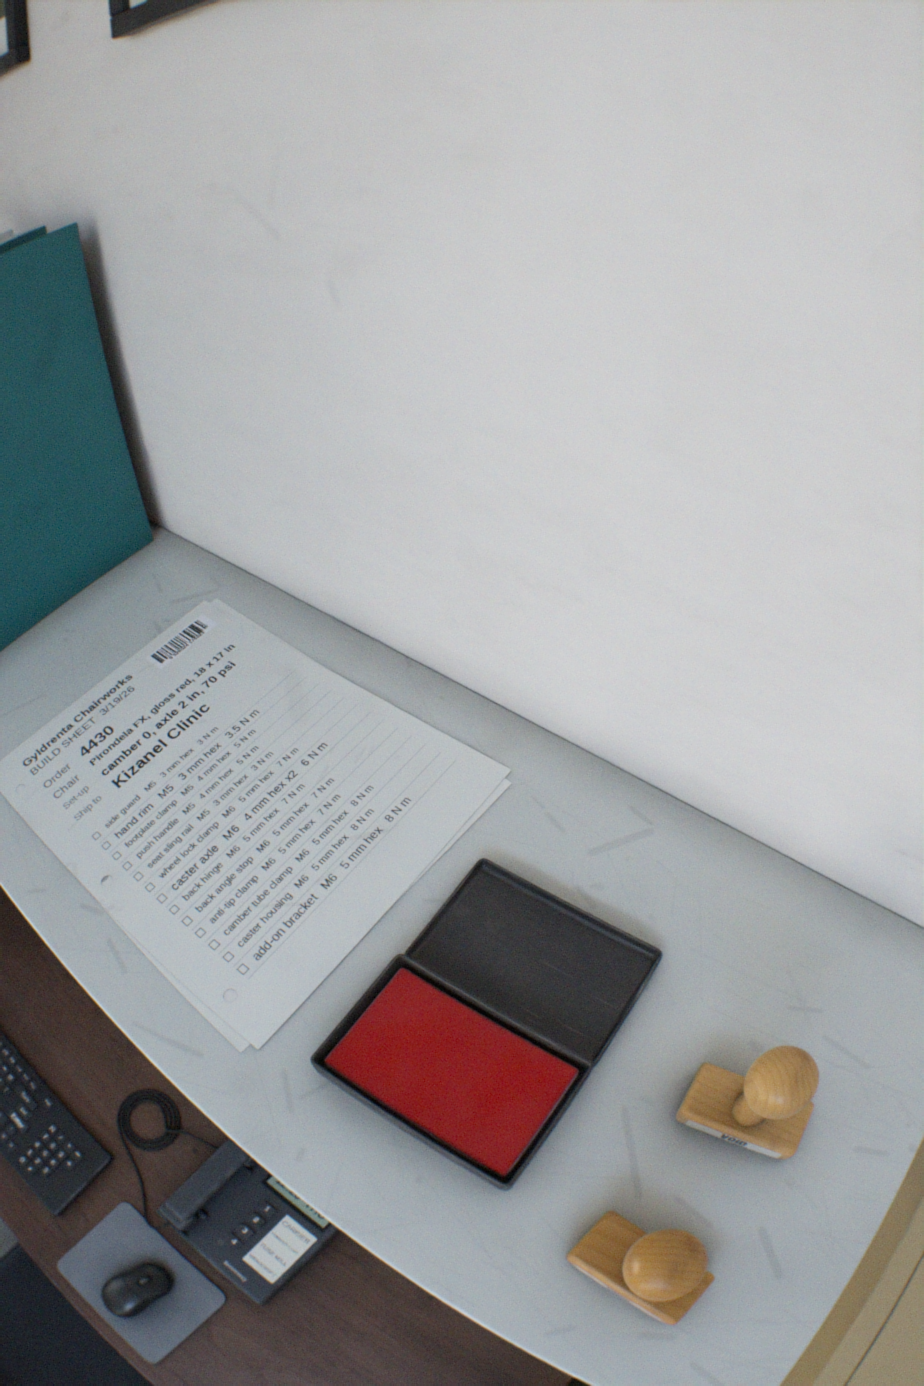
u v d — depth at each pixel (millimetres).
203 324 458
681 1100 324
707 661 375
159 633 564
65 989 1038
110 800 456
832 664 327
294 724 497
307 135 315
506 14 220
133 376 549
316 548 531
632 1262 219
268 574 594
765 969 369
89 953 383
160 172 388
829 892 397
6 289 423
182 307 460
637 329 290
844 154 191
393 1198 297
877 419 248
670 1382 221
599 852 426
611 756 466
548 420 348
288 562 565
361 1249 788
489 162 276
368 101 284
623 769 466
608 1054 344
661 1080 333
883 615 295
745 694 371
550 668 454
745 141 210
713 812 437
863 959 366
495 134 265
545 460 364
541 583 417
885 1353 264
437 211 308
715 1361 226
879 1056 326
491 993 368
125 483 597
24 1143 837
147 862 424
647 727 431
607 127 237
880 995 350
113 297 501
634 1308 251
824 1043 336
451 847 432
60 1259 726
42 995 1027
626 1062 341
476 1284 265
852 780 356
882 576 285
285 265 383
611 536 368
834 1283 244
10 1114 863
